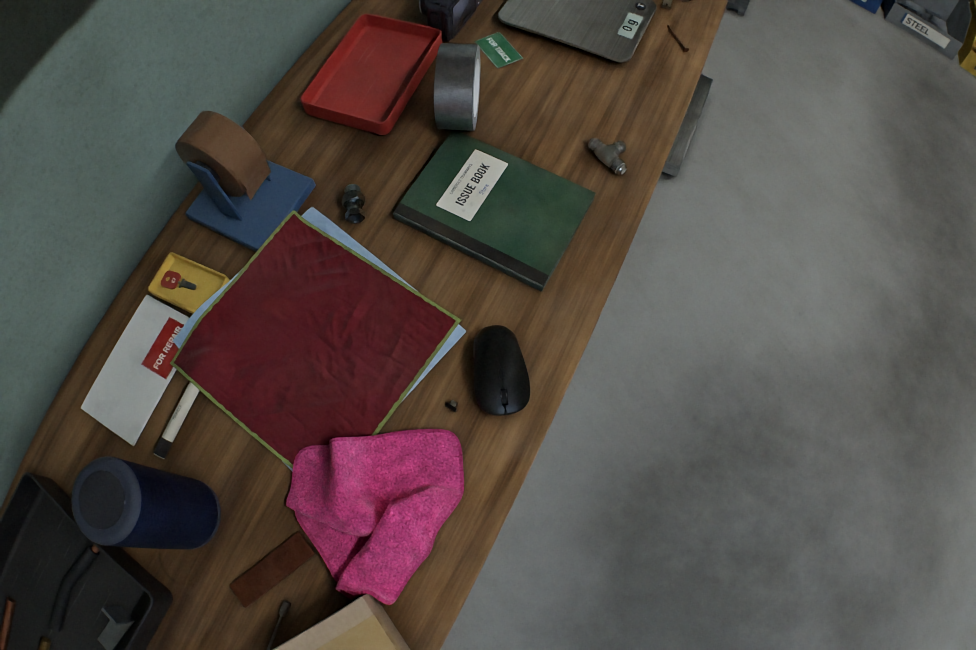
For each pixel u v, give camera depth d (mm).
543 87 796
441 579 557
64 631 516
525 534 1407
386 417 619
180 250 706
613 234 703
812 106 1932
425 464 597
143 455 606
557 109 780
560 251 679
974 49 2085
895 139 1882
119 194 627
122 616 516
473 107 705
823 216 1747
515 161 729
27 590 531
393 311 666
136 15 528
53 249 560
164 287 682
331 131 772
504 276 683
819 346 1578
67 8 438
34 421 612
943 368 1537
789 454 1463
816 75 1996
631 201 721
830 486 1423
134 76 569
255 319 665
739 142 1861
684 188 1788
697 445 1482
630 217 712
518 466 600
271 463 603
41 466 597
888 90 1983
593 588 1352
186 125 685
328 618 493
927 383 1521
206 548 567
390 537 543
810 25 2115
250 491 591
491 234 689
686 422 1506
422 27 812
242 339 655
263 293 678
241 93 756
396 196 729
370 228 712
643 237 1722
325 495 566
